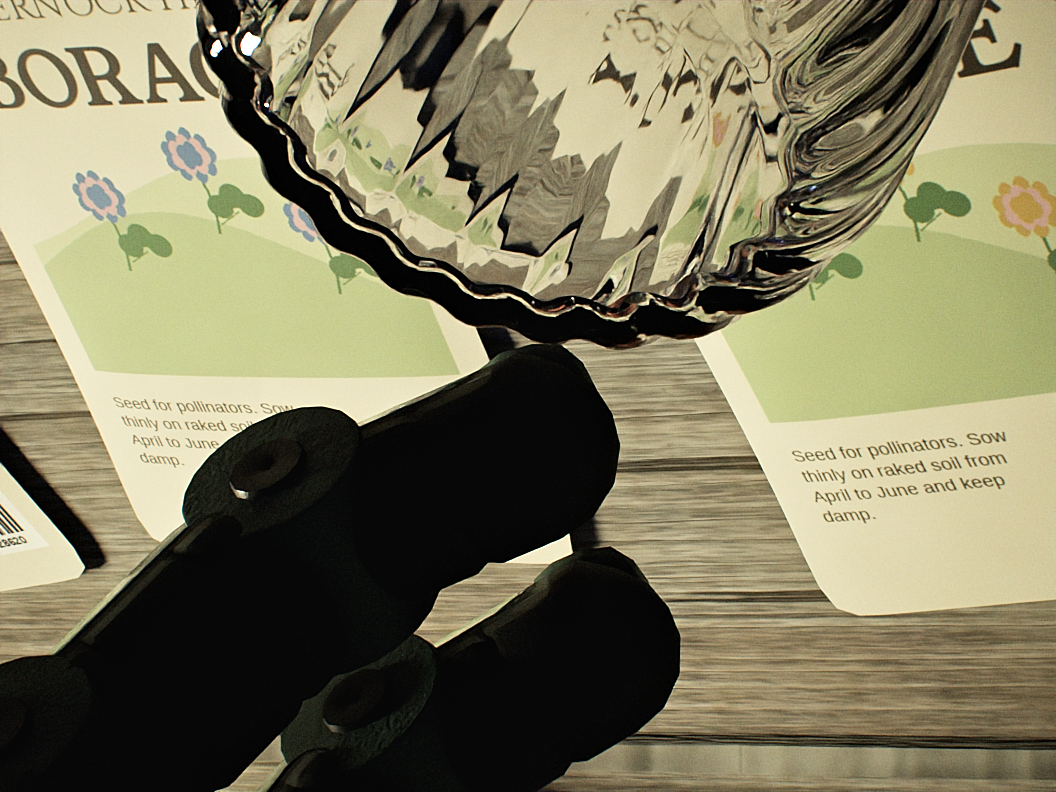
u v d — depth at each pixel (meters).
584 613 0.187
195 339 0.424
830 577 0.414
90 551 0.475
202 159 0.398
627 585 0.190
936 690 0.426
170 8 0.383
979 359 0.373
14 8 0.393
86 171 0.408
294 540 0.181
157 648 0.177
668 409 0.406
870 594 0.413
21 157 0.411
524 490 0.182
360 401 0.421
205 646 0.178
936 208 0.359
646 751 0.463
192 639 0.178
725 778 0.457
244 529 0.182
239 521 0.183
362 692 0.191
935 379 0.378
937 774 0.439
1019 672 0.417
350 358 0.415
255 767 0.501
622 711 0.188
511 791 0.190
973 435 0.383
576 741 0.188
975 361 0.374
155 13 0.384
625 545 0.428
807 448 0.397
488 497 0.182
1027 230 0.357
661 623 0.189
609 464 0.185
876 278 0.370
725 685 0.442
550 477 0.182
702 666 0.441
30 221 0.420
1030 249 0.358
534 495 0.182
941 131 0.351
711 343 0.390
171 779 0.176
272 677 0.180
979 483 0.389
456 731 0.188
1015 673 0.418
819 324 0.379
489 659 0.188
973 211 0.357
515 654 0.188
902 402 0.383
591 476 0.183
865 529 0.404
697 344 0.392
